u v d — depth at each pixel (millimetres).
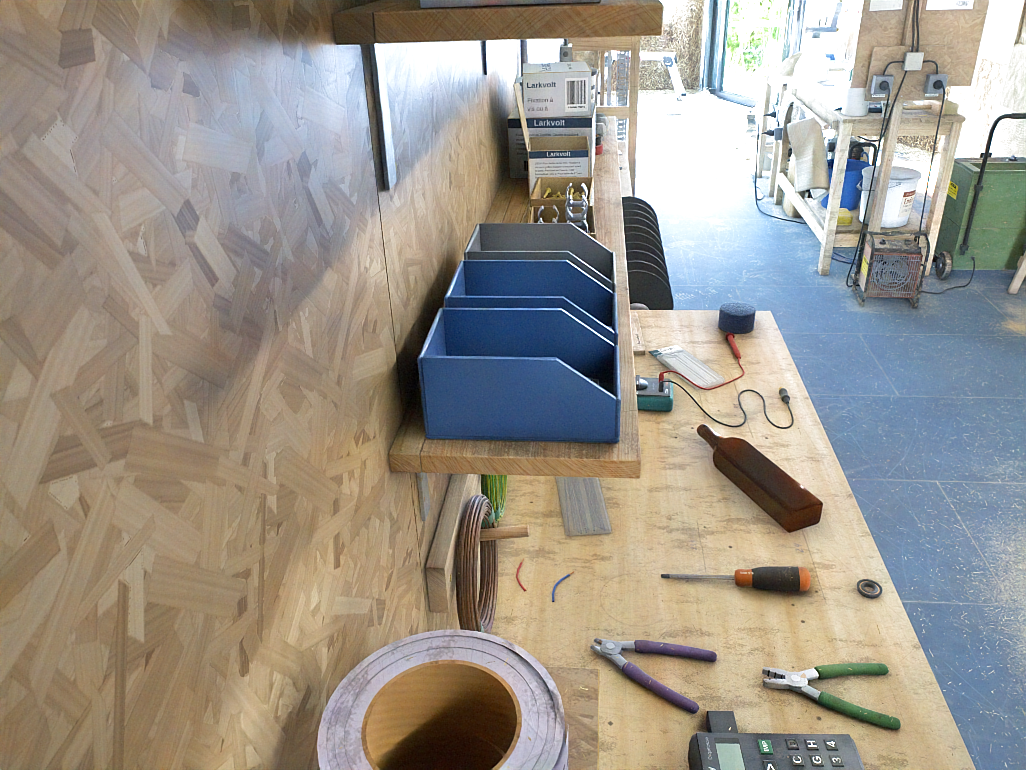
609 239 1078
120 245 277
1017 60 5328
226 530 362
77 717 258
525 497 1378
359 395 563
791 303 4175
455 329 710
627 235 2459
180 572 322
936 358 3589
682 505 1343
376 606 617
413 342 728
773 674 1019
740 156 6966
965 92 6148
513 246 920
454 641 453
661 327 1956
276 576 420
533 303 720
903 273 4117
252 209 383
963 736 1909
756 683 1018
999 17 5589
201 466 338
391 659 443
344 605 537
